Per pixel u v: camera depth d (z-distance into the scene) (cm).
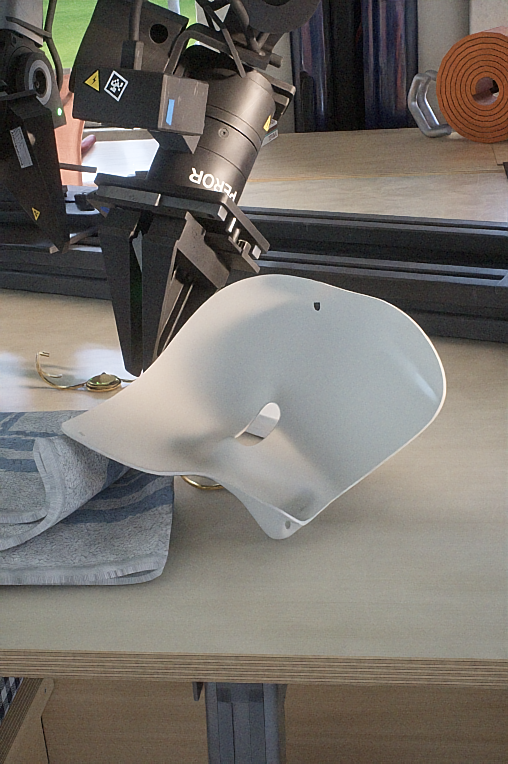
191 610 51.3
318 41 153.3
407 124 156.8
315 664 47.7
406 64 153.8
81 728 112.6
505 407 68.9
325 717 108.3
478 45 134.7
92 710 111.5
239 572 54.0
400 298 80.5
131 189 72.4
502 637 47.9
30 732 103.7
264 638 49.0
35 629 50.8
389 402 58.5
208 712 55.9
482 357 76.4
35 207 81.7
